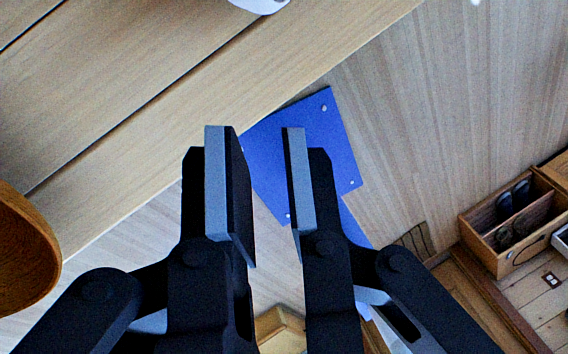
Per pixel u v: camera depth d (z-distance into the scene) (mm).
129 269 1166
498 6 1065
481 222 2080
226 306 65
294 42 182
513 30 1160
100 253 1068
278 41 178
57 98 154
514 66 1286
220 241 74
